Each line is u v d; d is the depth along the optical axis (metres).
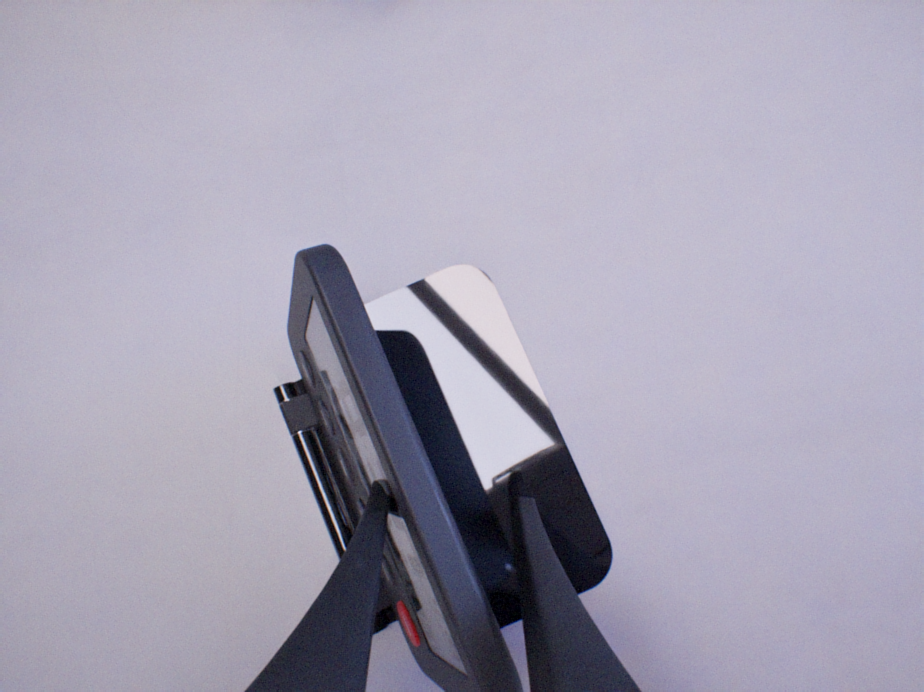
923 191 0.175
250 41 0.193
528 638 0.102
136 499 0.176
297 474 0.174
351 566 0.100
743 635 0.162
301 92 0.189
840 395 0.169
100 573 0.174
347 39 0.191
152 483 0.176
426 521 0.108
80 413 0.180
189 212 0.186
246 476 0.175
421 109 0.187
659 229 0.178
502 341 0.174
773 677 0.160
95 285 0.185
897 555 0.163
